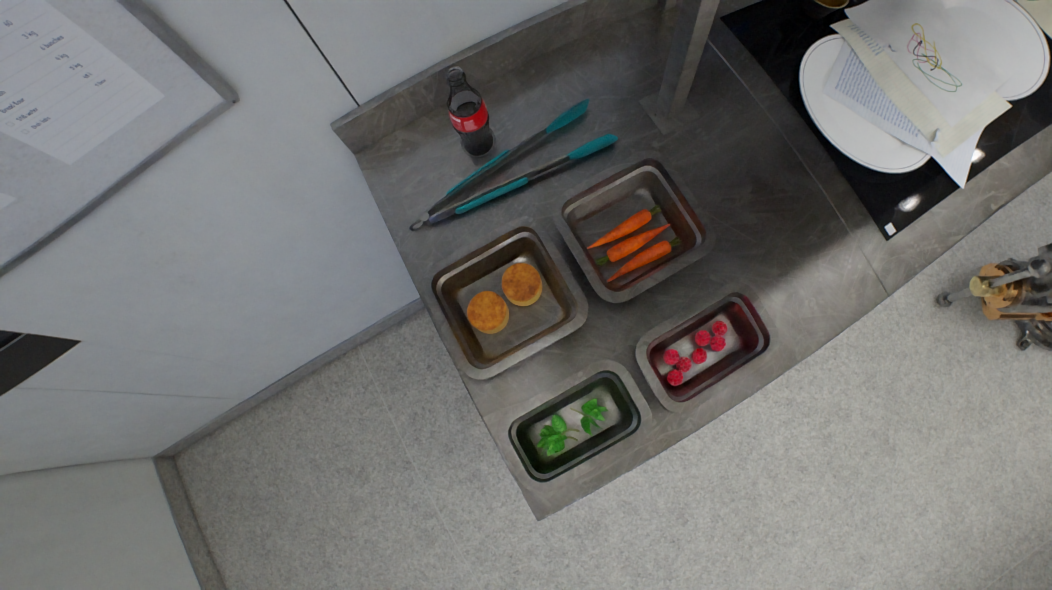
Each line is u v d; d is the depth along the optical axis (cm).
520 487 62.8
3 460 93.1
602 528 145.5
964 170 66.5
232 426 160.2
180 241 69.5
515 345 66.5
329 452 156.2
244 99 54.4
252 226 77.7
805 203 67.9
